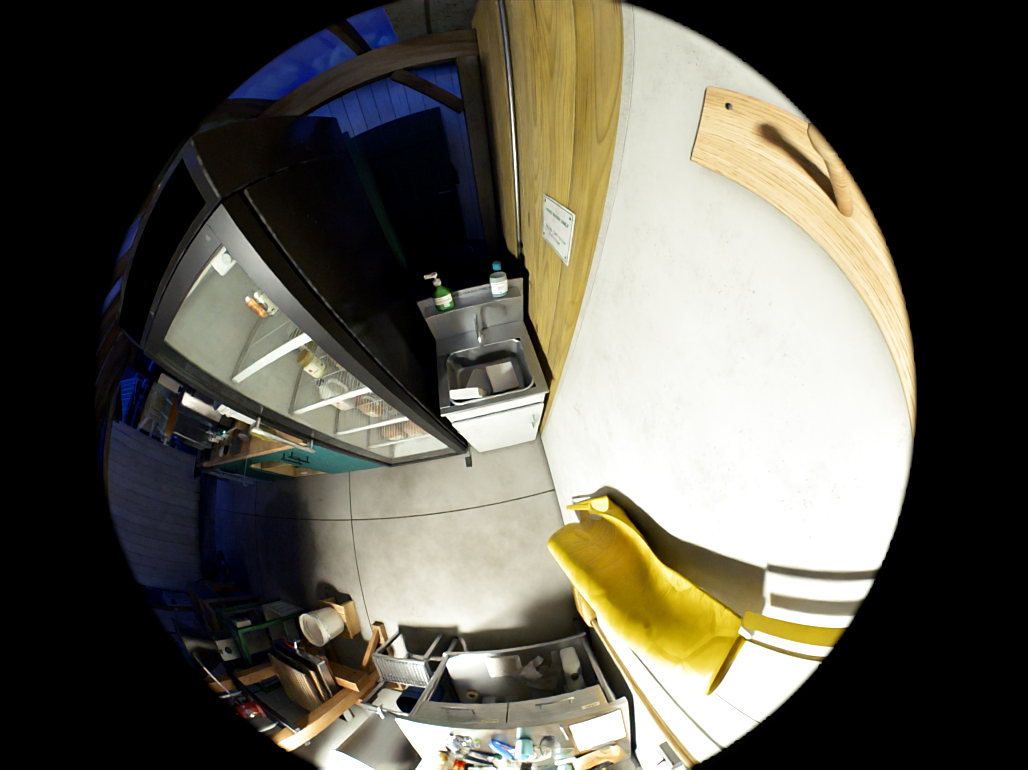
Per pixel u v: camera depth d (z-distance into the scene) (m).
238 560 1.079
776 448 0.103
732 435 0.160
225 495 1.475
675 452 0.265
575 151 0.245
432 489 1.539
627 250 0.259
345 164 0.336
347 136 0.776
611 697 0.299
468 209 1.892
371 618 1.051
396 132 0.891
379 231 0.625
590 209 0.302
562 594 1.135
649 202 0.175
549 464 1.480
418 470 1.609
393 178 1.297
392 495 1.528
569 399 0.752
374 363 0.539
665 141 0.097
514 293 0.815
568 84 0.129
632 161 0.157
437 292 0.723
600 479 0.591
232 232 0.105
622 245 0.265
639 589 0.255
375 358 0.552
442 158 1.218
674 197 0.138
